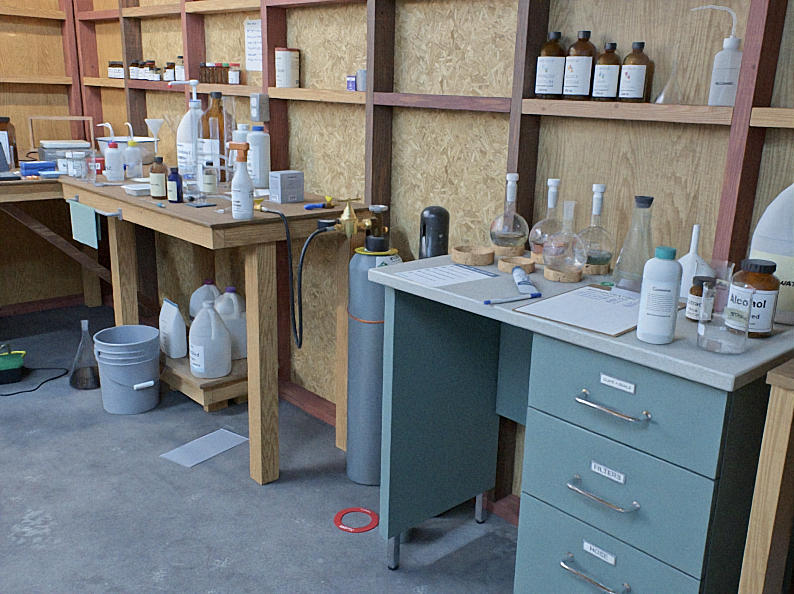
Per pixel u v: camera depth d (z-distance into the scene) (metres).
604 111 1.897
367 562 2.152
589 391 1.476
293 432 2.924
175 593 2.006
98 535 2.247
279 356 3.249
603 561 1.519
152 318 4.117
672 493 1.381
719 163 1.801
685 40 1.814
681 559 1.391
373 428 2.496
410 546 2.231
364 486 2.551
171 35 3.579
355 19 2.638
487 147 2.302
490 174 2.310
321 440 2.866
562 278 1.787
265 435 2.504
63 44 4.174
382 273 1.832
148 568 2.104
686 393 1.328
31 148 3.933
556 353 1.519
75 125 4.246
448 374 2.085
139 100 3.850
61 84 4.225
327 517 2.365
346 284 2.617
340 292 2.650
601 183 2.037
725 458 1.324
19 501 2.415
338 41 2.722
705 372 1.270
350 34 2.670
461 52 2.317
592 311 1.552
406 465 2.050
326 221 2.363
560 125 2.101
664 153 1.895
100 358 2.993
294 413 3.090
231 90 3.120
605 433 1.465
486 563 2.164
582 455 1.514
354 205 2.582
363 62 2.644
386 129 2.573
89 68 4.181
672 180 1.891
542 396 1.563
